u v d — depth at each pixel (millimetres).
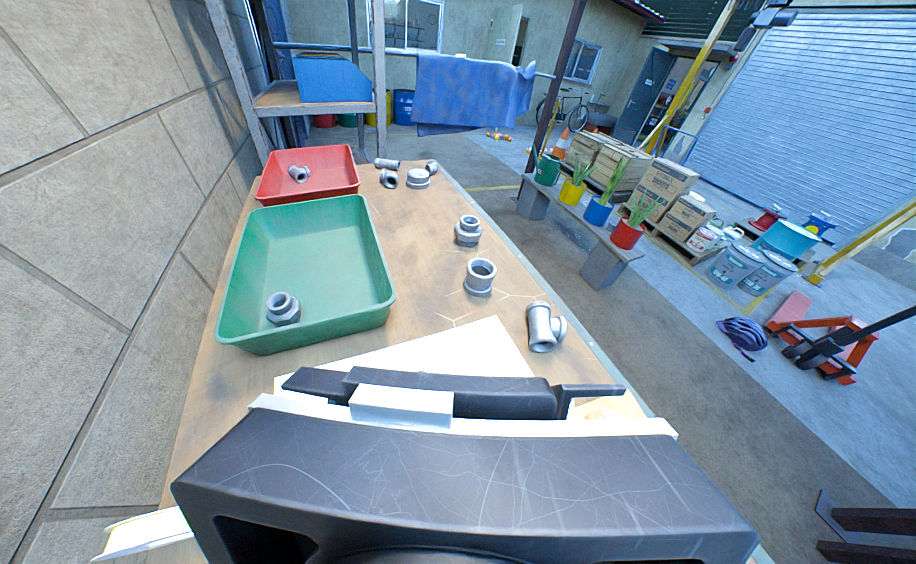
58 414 194
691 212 2060
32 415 176
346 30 3268
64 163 239
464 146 3643
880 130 2654
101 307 257
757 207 4147
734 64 3788
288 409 52
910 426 1138
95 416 224
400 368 342
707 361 1360
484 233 606
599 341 1397
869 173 2811
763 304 1865
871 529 710
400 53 1278
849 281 2472
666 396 1173
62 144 239
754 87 3687
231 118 755
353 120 3760
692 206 2043
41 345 193
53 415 190
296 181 689
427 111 1549
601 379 364
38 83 220
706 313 1683
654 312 1624
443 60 1372
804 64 3112
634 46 5170
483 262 463
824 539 754
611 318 1538
